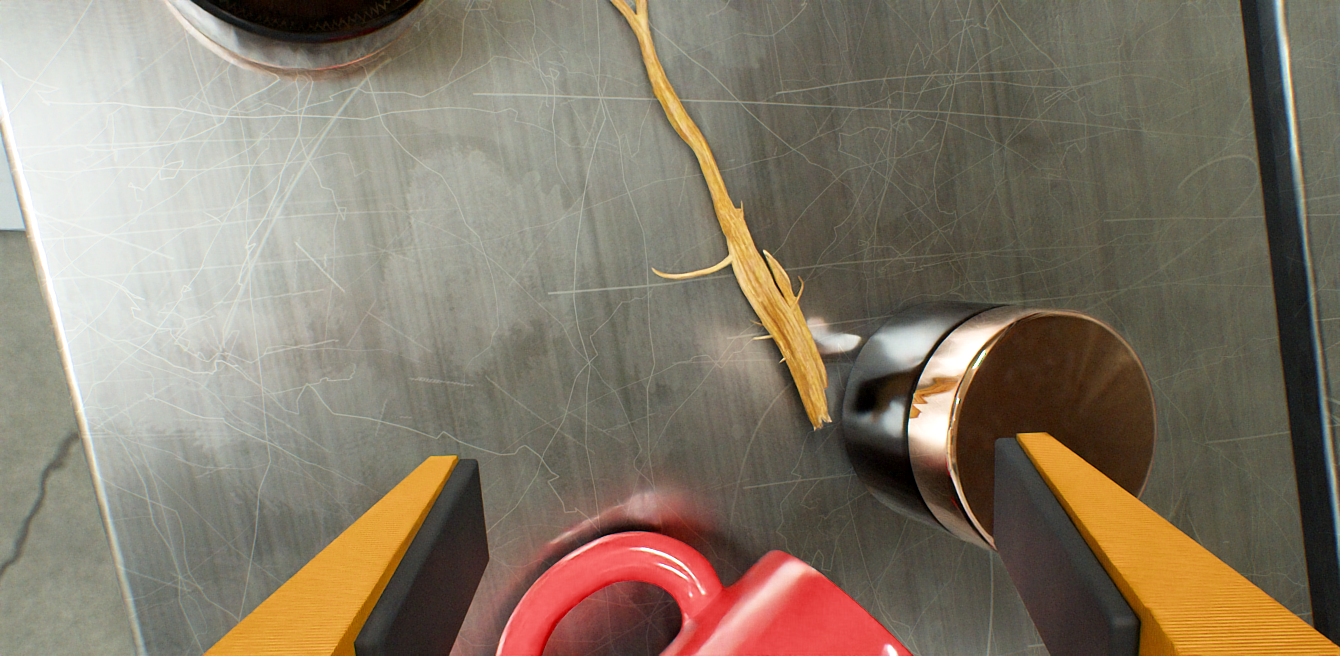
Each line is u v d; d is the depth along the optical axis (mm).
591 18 260
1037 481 93
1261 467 340
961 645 306
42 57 222
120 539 232
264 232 238
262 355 239
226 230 235
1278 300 350
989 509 247
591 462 266
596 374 265
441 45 249
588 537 267
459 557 98
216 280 235
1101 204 314
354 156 243
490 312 256
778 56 277
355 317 245
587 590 255
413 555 88
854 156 286
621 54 263
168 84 230
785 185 280
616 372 267
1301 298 348
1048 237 308
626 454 269
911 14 290
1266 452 341
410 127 247
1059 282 311
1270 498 342
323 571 84
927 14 291
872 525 294
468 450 256
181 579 236
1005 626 311
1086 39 309
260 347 239
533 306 259
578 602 257
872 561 295
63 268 225
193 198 233
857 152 286
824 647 219
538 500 262
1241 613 70
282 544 243
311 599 80
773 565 243
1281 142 343
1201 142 325
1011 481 97
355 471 247
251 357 238
